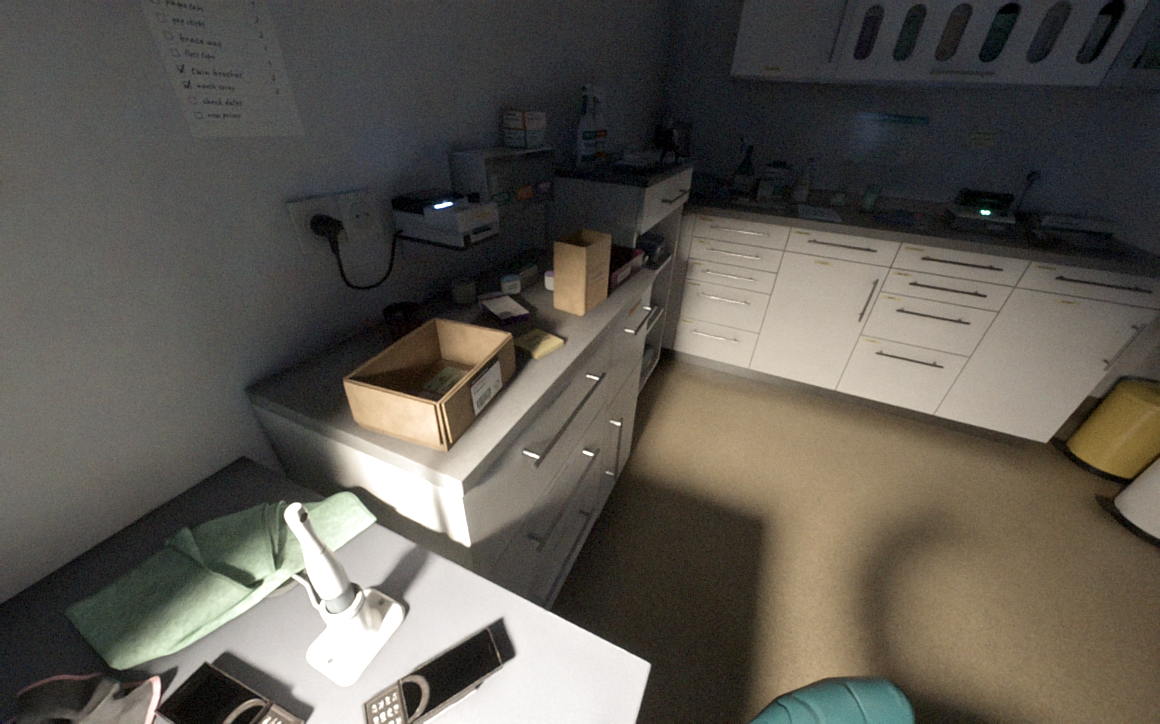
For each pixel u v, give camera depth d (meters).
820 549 1.413
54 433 0.480
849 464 1.768
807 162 2.137
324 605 0.419
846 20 1.603
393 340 0.797
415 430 0.547
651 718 1.000
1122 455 1.708
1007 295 1.610
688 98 2.216
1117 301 1.490
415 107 0.818
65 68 0.423
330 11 0.635
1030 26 1.429
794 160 2.156
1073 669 1.136
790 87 2.022
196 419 0.607
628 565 1.330
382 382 0.617
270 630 0.463
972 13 1.467
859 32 1.634
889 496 1.628
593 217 1.315
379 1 0.700
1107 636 1.216
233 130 0.561
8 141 0.403
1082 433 1.828
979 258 1.591
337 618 0.410
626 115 1.826
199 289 0.572
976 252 1.566
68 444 0.493
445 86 0.873
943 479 1.720
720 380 2.271
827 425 1.984
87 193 0.457
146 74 0.475
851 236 1.727
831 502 1.588
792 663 1.115
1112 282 1.472
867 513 1.552
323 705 0.409
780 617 1.216
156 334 0.542
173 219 0.528
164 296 0.539
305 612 0.481
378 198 0.793
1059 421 1.739
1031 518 1.570
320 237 0.699
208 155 0.544
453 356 0.740
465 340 0.711
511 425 0.613
